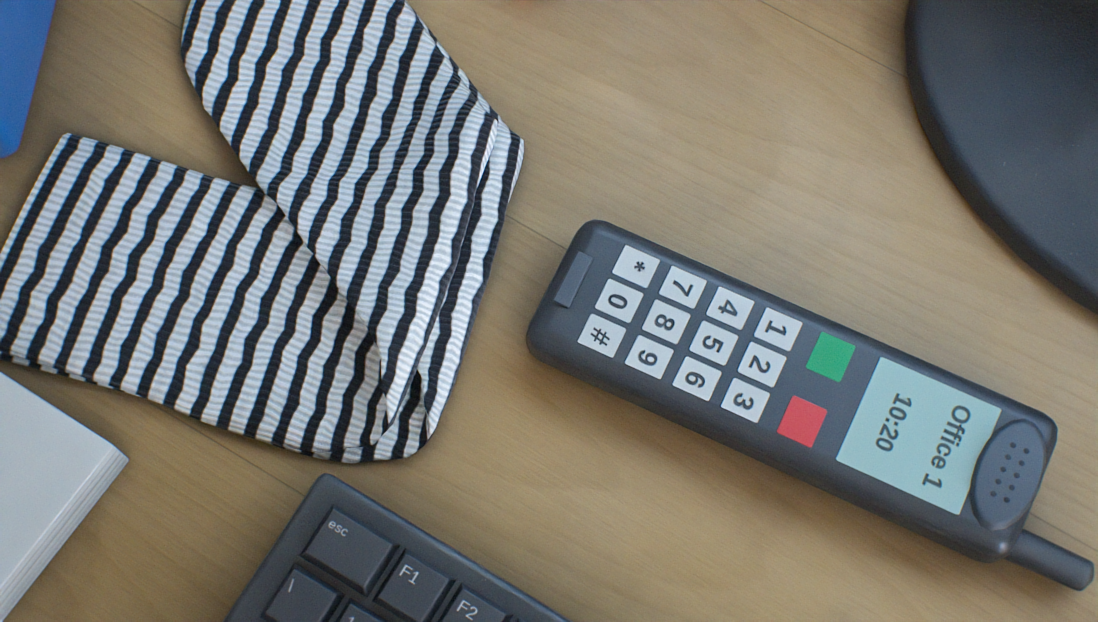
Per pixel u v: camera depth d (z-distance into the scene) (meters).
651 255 0.498
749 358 0.488
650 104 0.537
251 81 0.532
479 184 0.517
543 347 0.492
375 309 0.494
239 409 0.499
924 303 0.517
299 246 0.512
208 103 0.529
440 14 0.547
